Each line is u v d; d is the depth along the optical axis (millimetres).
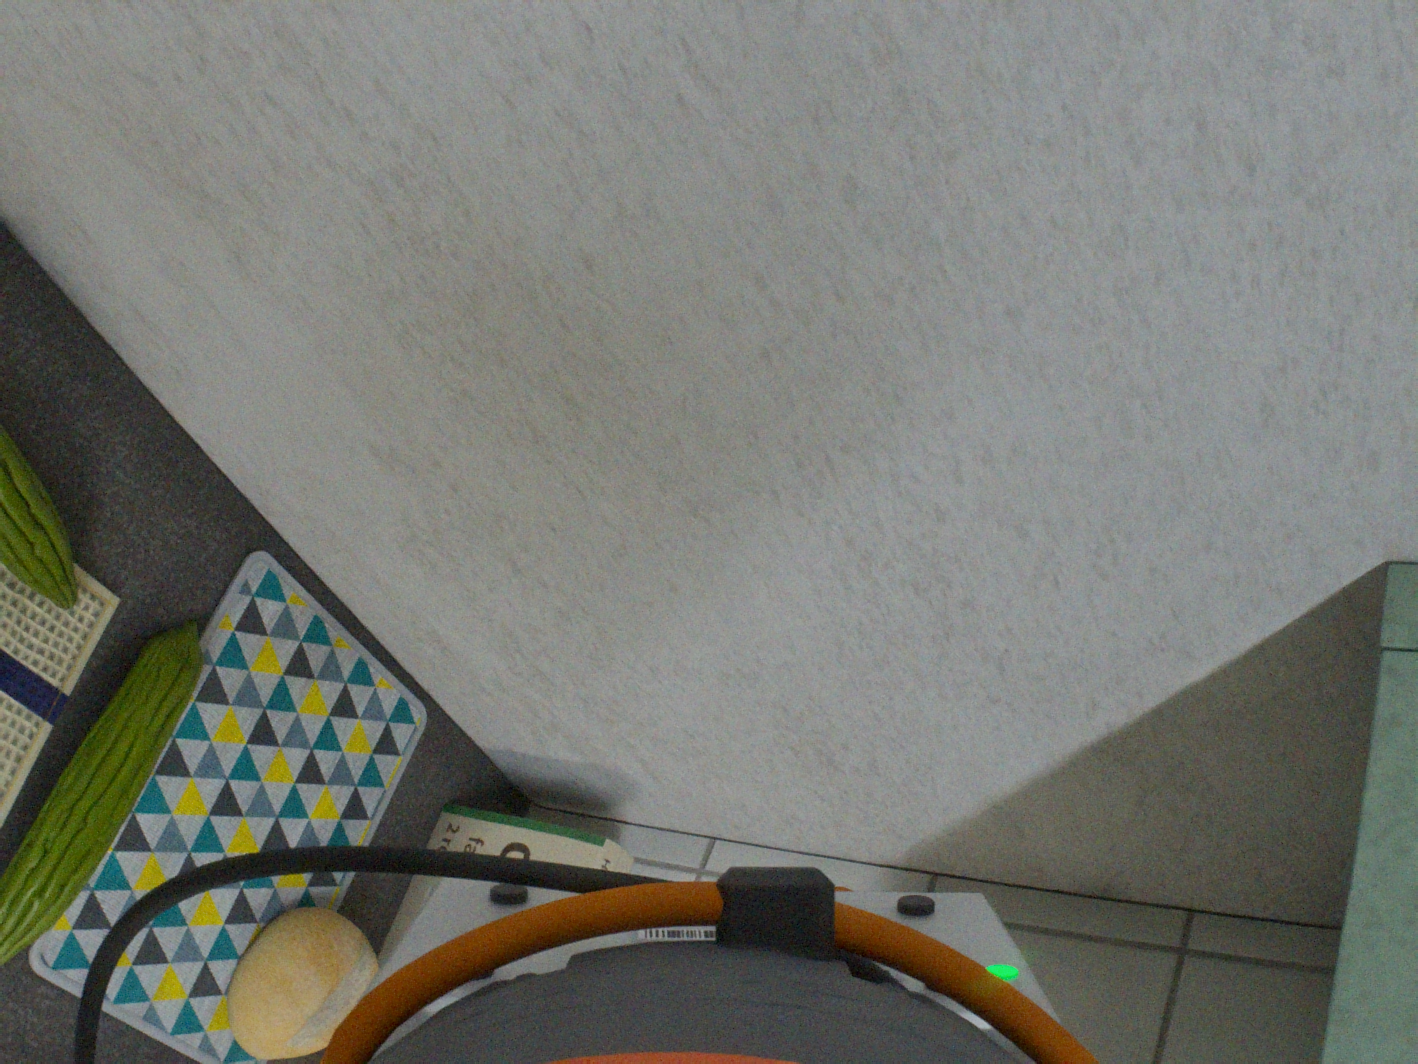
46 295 619
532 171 459
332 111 467
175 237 561
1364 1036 366
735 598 637
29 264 610
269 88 468
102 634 655
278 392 632
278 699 752
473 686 828
